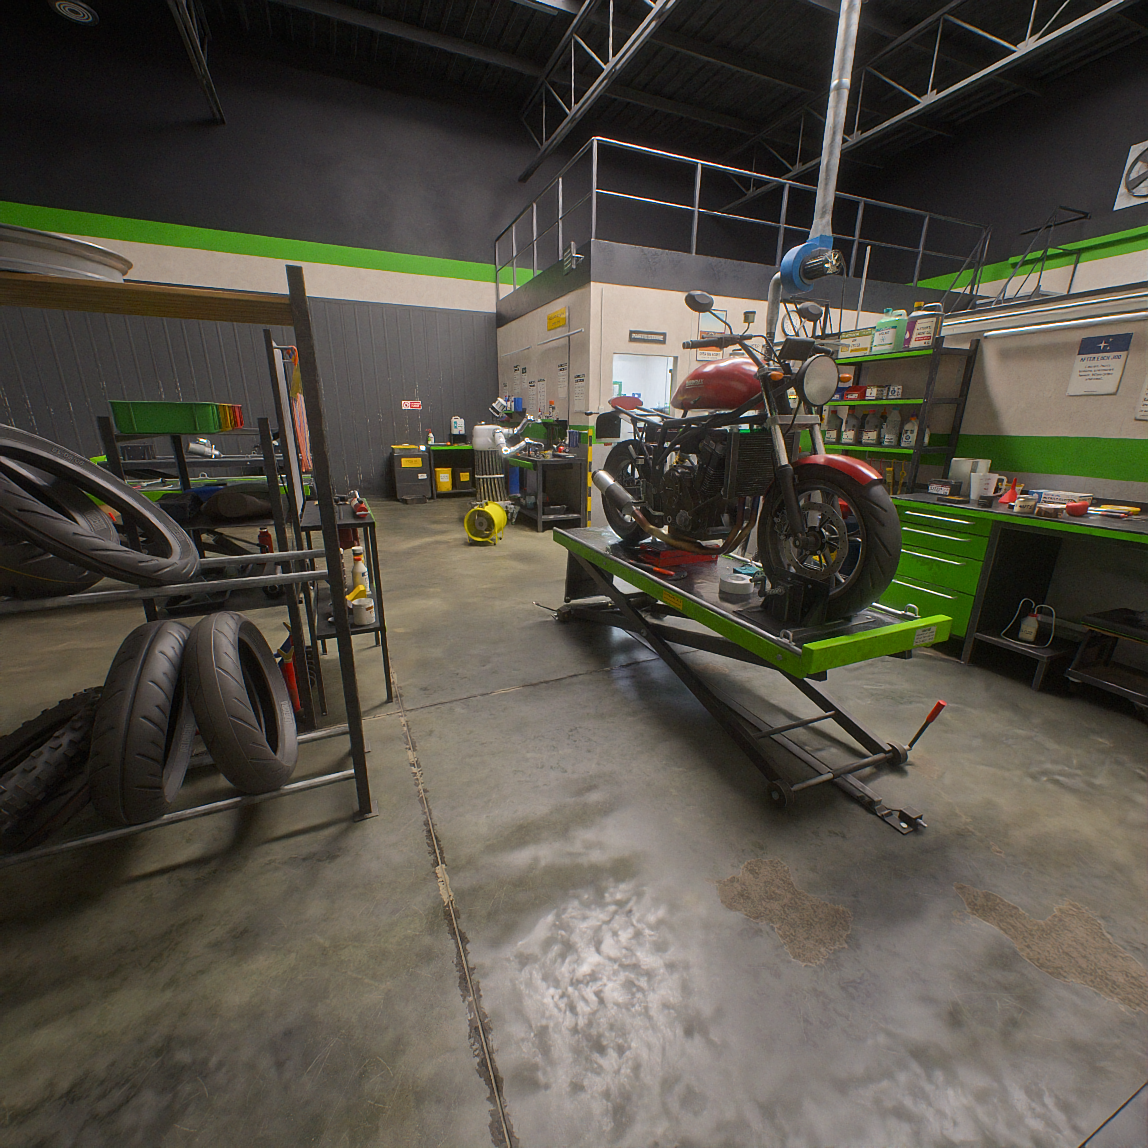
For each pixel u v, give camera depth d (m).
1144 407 2.722
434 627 3.498
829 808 1.907
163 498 2.213
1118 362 2.790
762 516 2.183
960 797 1.970
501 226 8.561
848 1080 1.135
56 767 1.450
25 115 6.244
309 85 7.167
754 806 1.912
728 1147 1.031
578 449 6.527
